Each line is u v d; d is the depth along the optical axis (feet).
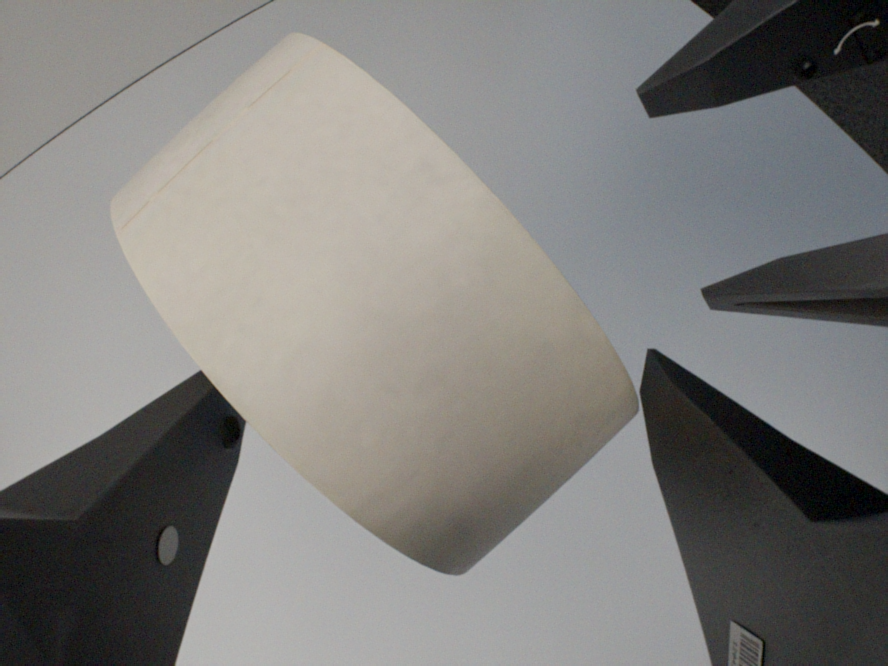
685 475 0.346
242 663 1.384
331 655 1.399
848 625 0.205
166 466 0.307
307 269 0.320
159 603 0.299
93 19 1.715
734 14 0.382
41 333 1.680
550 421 0.364
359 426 0.325
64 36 1.684
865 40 0.404
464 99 1.981
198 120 0.395
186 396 0.342
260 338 0.318
